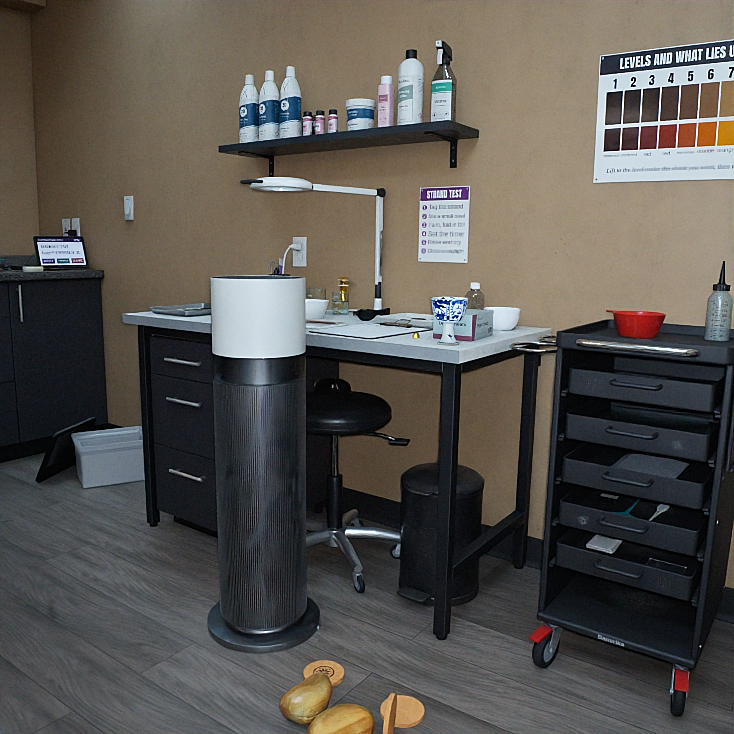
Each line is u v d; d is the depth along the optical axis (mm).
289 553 1767
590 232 1999
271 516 1725
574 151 1993
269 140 2419
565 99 1986
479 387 2285
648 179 1879
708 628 1579
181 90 2941
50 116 3565
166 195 3089
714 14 1724
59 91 3488
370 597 2040
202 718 1488
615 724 1480
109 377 3547
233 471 1706
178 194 3039
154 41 3004
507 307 2107
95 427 3628
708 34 1740
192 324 2167
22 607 1929
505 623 1901
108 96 3249
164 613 1924
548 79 2007
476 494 1965
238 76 2734
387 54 2317
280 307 1643
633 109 1875
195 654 1730
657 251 1895
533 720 1496
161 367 2376
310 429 2034
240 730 1453
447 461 1724
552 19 1974
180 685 1602
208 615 1882
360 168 2447
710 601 1534
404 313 2307
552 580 1709
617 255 1962
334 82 2462
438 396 2384
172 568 2200
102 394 3557
